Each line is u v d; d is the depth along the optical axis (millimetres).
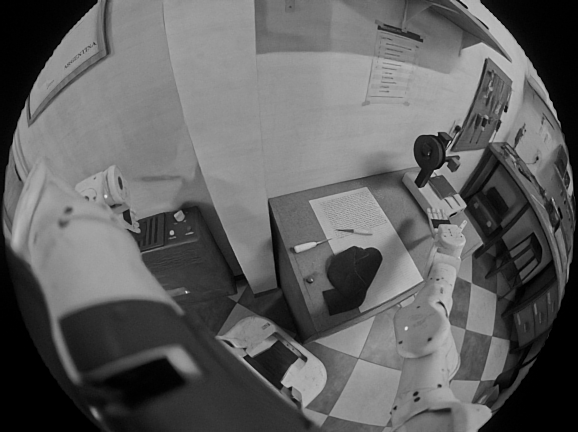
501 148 1055
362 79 549
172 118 477
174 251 651
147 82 368
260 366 414
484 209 1376
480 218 1442
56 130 288
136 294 79
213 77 316
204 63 288
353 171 896
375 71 530
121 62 289
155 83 381
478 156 1196
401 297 620
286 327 1231
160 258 656
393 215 817
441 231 508
